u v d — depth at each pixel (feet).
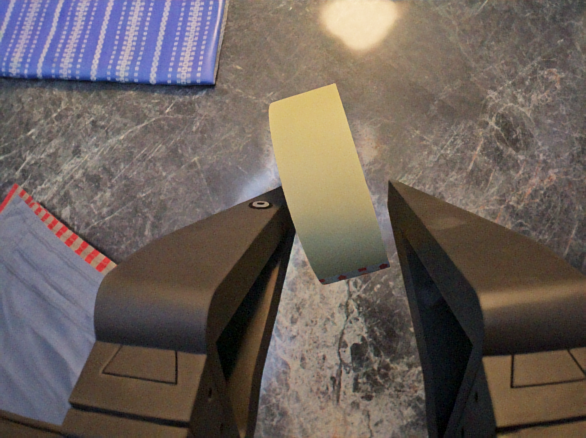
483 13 1.241
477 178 1.104
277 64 1.211
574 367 0.200
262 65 1.212
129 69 1.179
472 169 1.111
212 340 0.234
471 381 0.227
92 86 1.212
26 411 0.859
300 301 1.032
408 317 1.012
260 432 0.942
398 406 0.950
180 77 1.166
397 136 1.143
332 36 1.231
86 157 1.151
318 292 1.037
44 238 1.017
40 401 0.868
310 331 1.011
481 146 1.127
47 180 1.136
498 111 1.154
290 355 0.995
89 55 1.193
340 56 1.213
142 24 1.225
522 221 1.067
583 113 1.144
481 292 0.224
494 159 1.116
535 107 1.153
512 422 0.180
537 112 1.149
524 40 1.213
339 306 1.026
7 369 0.889
